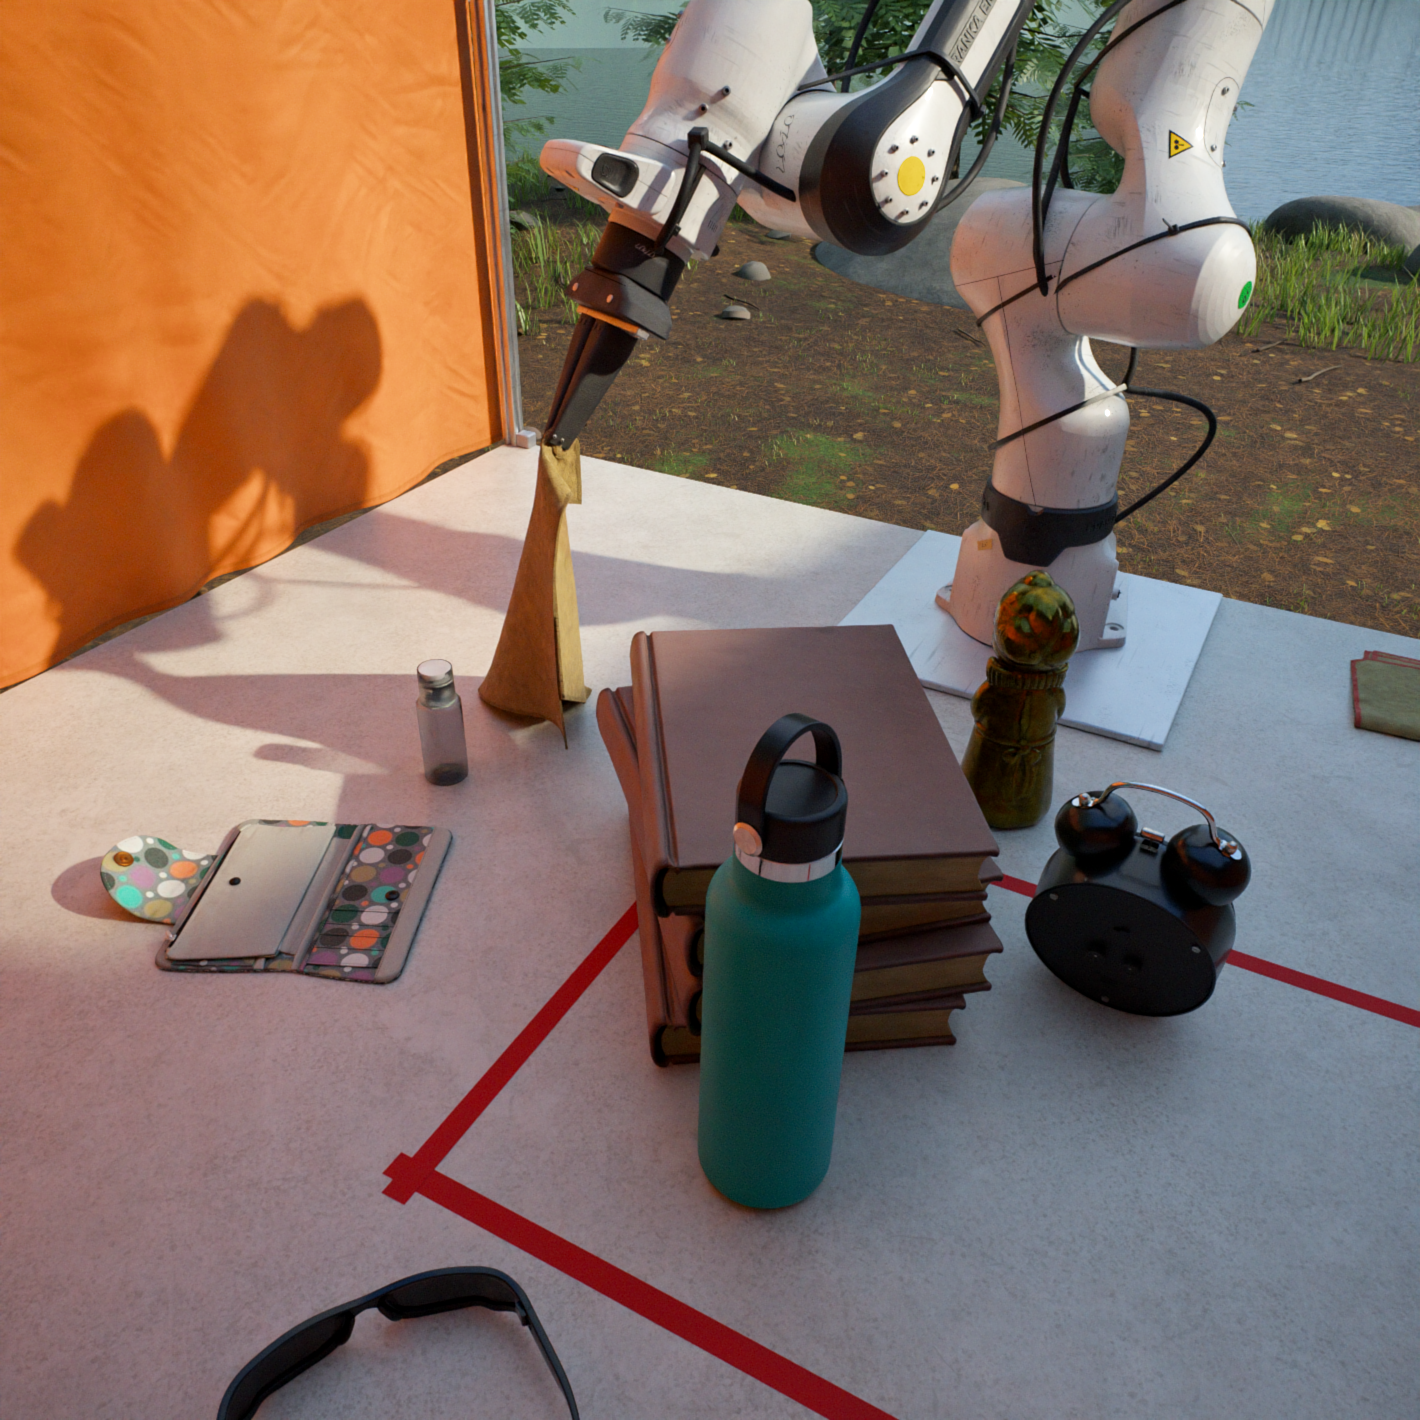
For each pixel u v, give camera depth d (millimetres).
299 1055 719
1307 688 1099
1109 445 1038
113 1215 629
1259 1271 614
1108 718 1034
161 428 1139
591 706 1052
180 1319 583
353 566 1276
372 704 1048
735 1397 555
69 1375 560
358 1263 608
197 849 878
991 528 1108
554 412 878
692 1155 664
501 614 1192
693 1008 678
